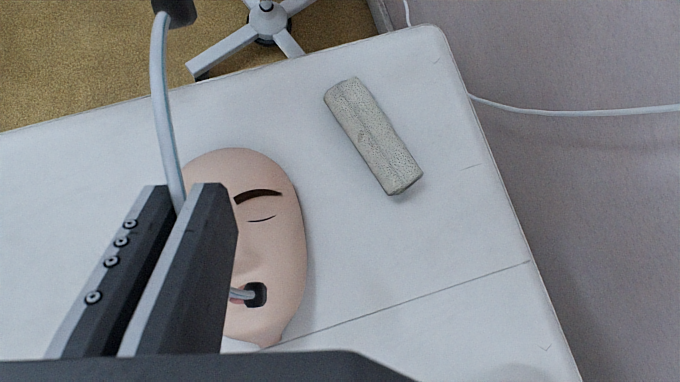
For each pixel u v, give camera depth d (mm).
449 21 920
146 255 106
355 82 553
